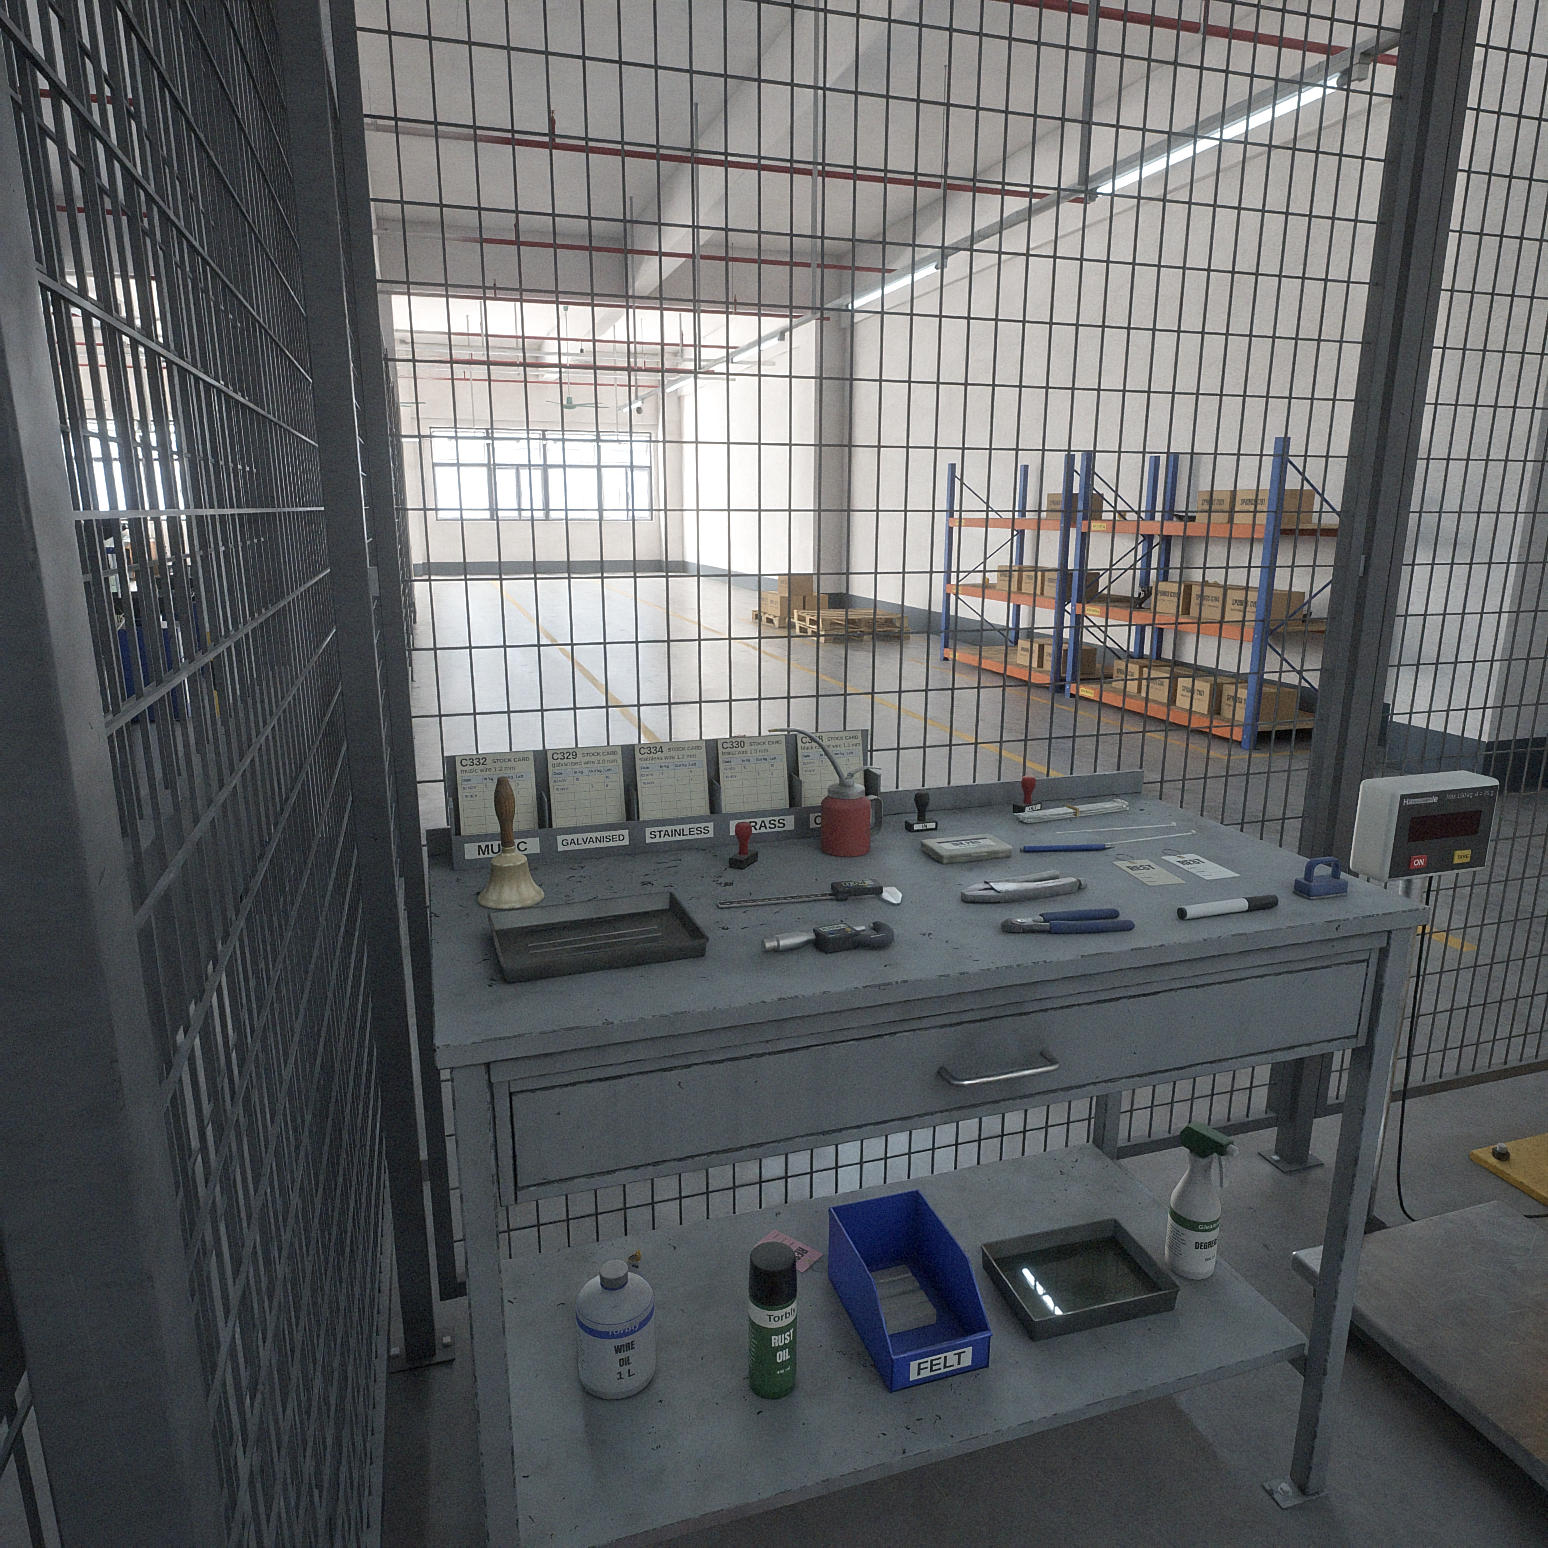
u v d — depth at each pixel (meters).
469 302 17.202
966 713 7.621
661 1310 1.615
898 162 10.148
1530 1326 1.767
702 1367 1.508
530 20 7.212
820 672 9.491
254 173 1.266
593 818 1.556
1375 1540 1.518
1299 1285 2.017
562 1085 1.074
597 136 9.467
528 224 12.430
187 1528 0.475
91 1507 0.459
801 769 1.651
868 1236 1.689
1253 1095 2.670
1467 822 1.882
